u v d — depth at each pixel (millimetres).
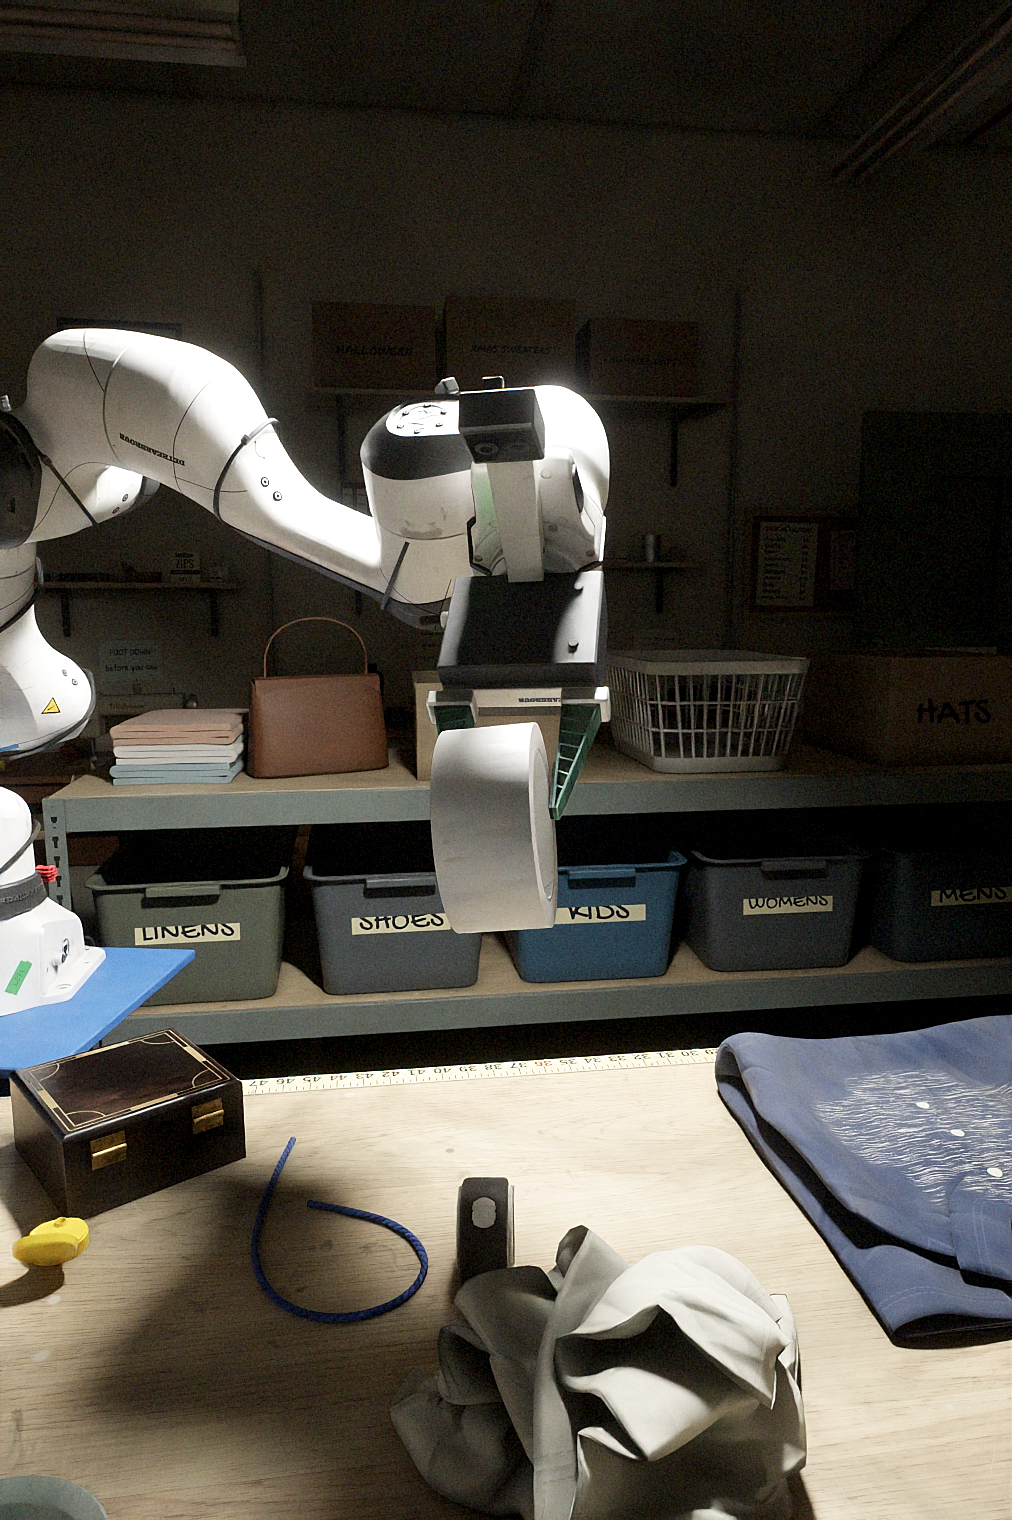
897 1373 604
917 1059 958
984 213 4210
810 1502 518
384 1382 598
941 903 2218
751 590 4301
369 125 3820
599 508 688
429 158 3868
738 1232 740
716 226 4061
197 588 3958
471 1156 843
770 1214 762
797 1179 785
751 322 4140
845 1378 600
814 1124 814
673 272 4064
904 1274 660
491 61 3494
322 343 3613
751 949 2186
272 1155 845
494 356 3713
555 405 727
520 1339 513
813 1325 645
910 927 2226
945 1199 756
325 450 3975
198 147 3748
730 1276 583
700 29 3303
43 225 3713
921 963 2246
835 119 3921
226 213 3795
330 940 2039
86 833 4043
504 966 2236
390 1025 2044
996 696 2225
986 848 2455
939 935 2242
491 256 3955
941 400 4306
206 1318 653
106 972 1216
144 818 1911
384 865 2533
